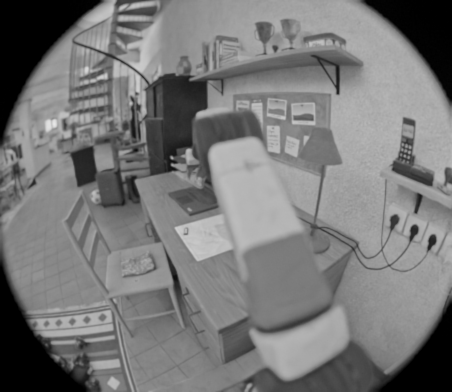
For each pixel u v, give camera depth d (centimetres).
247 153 26.9
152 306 135.6
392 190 64.9
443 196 34.1
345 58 55.1
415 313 55.8
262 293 18.7
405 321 60.1
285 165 115.6
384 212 69.8
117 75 576.1
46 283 132.5
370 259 78.7
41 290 122.7
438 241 45.6
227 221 24.5
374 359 74.0
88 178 381.4
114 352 93.7
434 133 43.1
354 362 14.8
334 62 64.5
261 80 112.1
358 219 82.0
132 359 92.6
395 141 58.8
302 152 59.6
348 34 56.8
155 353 100.1
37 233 204.8
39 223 229.3
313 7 62.4
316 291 18.1
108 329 109.4
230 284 64.5
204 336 80.6
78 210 88.5
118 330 110.7
